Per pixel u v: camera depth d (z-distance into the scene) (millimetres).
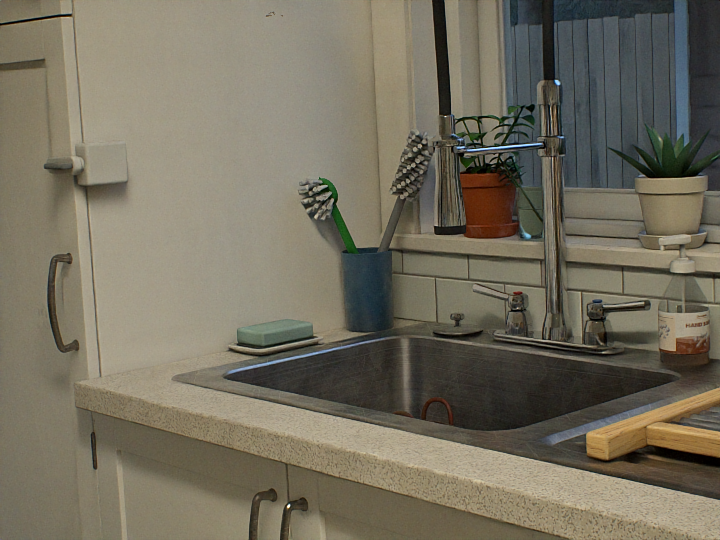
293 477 1640
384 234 2251
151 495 1901
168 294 2057
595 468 1375
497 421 2057
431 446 1505
